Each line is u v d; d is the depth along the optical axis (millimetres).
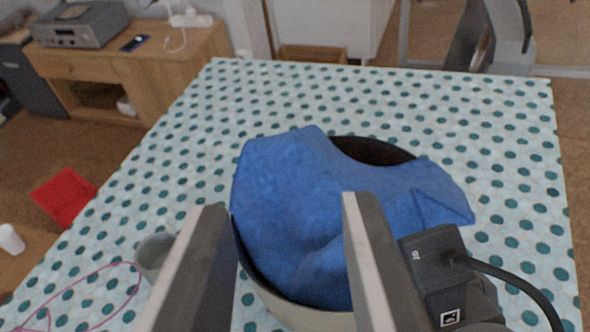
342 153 622
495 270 234
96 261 692
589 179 1604
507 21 1250
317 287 505
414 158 582
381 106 874
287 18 2264
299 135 580
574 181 1609
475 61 1707
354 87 938
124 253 696
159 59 1793
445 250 281
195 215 98
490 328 276
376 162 643
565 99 1955
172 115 967
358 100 901
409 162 579
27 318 628
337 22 2180
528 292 236
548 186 663
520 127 768
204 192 771
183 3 2007
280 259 571
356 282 81
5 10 2481
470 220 476
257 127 886
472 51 1691
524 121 778
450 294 285
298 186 549
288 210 573
